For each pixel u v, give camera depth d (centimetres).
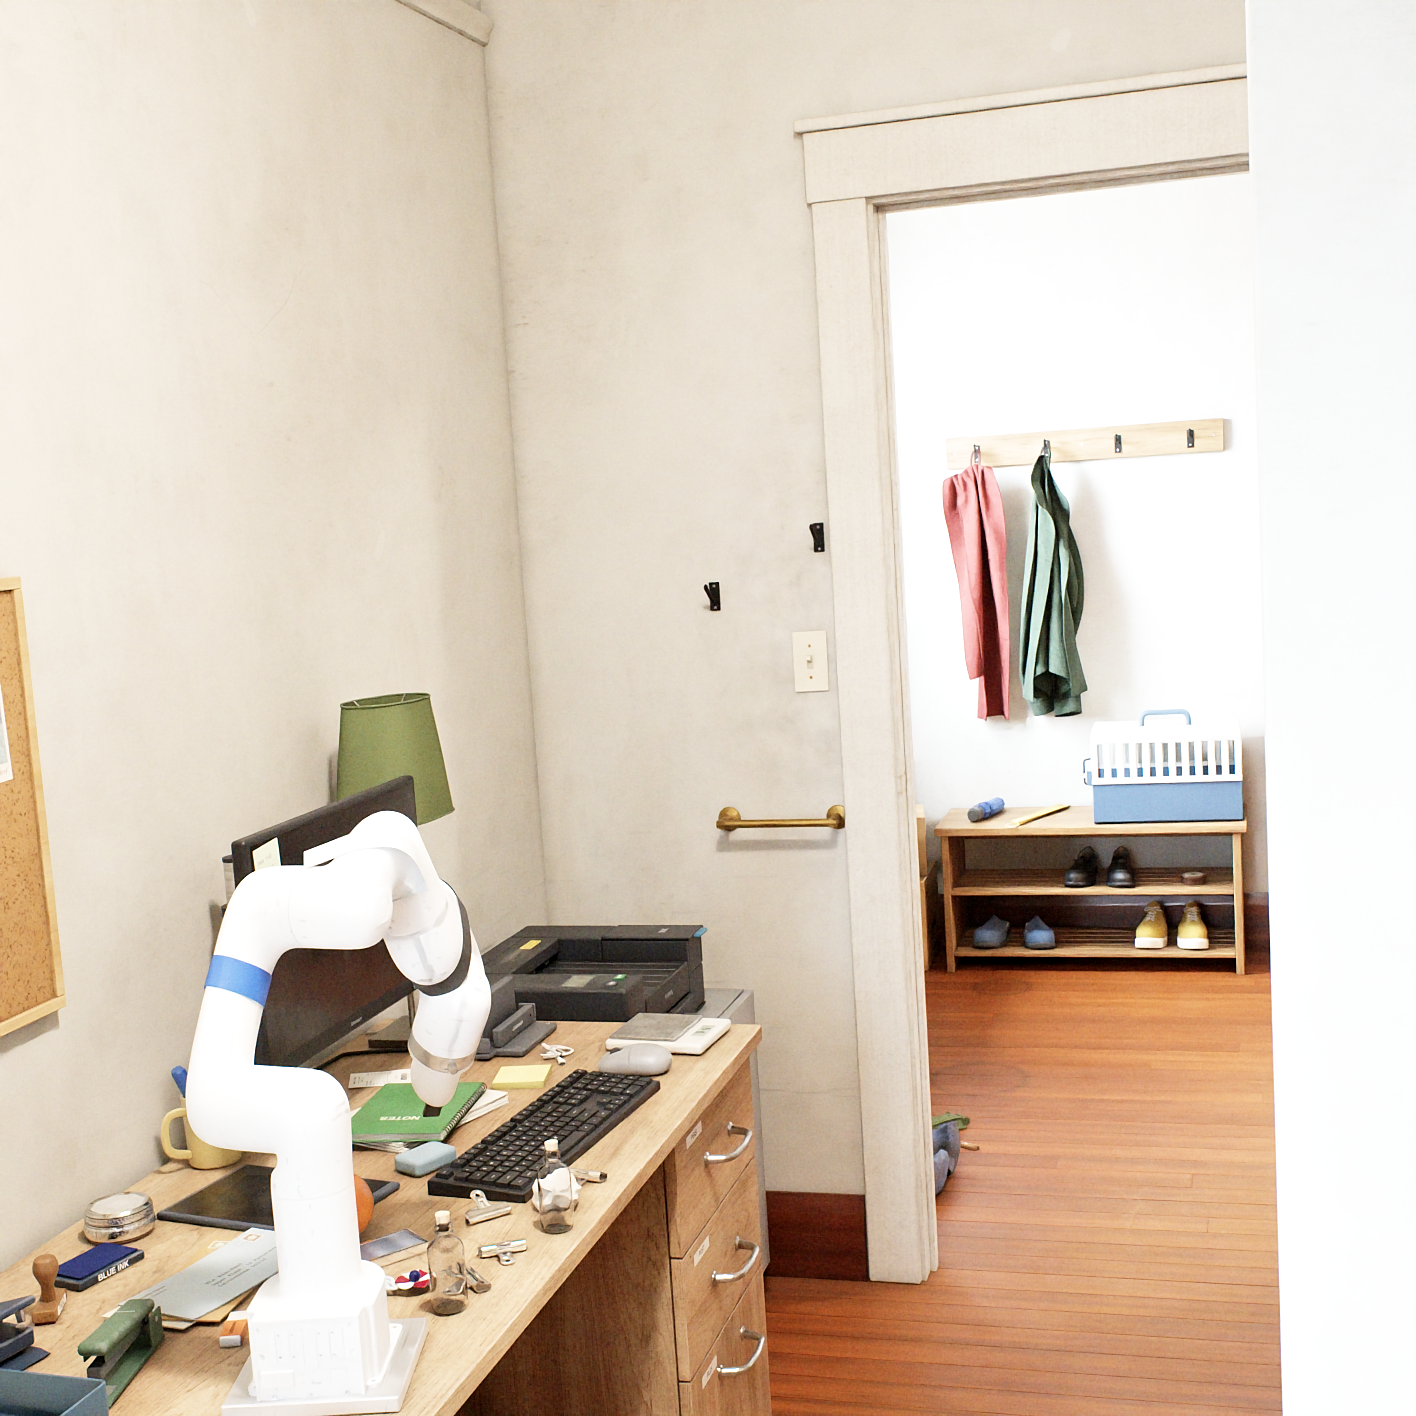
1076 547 615.8
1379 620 114.2
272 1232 220.8
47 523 232.9
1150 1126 458.6
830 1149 382.2
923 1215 378.4
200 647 266.0
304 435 296.9
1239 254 591.8
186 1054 259.8
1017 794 635.1
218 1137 182.3
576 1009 316.8
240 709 276.0
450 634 349.0
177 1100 257.4
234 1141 181.8
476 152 366.8
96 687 241.9
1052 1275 378.5
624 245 369.0
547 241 373.4
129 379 250.8
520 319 377.2
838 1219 381.6
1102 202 601.5
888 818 367.3
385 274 326.5
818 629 368.2
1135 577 614.3
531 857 384.9
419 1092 211.8
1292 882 117.7
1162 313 600.8
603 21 364.2
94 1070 239.3
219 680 270.6
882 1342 354.5
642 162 365.7
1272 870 118.1
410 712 290.6
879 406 358.9
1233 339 595.7
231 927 189.0
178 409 262.1
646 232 367.4
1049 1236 397.6
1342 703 115.4
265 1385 177.1
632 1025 290.8
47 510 233.0
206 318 269.8
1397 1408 120.3
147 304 255.4
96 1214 222.9
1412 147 110.1
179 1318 199.3
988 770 636.8
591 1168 237.4
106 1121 241.5
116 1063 243.9
